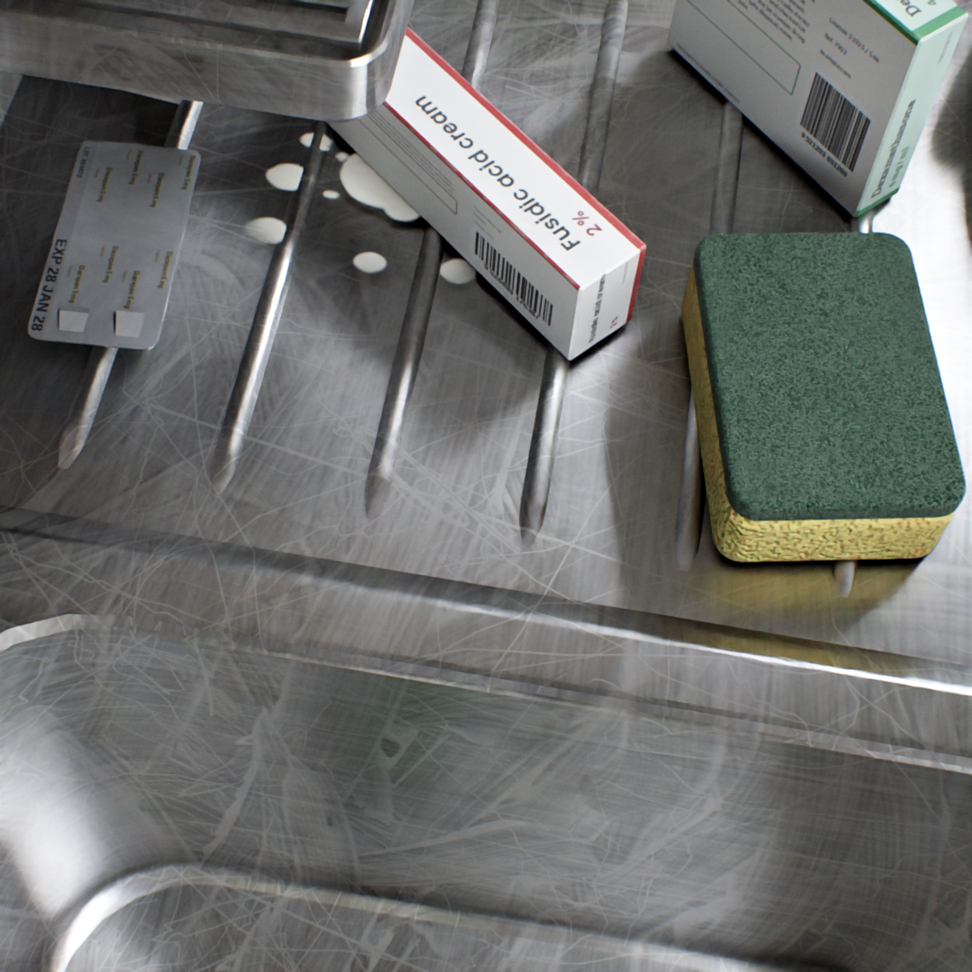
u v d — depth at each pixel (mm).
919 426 450
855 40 486
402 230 521
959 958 509
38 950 540
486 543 463
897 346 464
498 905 557
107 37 401
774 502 435
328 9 404
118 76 412
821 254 480
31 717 466
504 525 467
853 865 487
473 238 500
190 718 478
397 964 554
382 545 461
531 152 490
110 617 439
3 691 449
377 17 433
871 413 451
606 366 497
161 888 564
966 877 477
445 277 512
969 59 574
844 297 472
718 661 440
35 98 544
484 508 469
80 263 499
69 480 468
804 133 529
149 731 488
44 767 488
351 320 502
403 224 523
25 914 523
